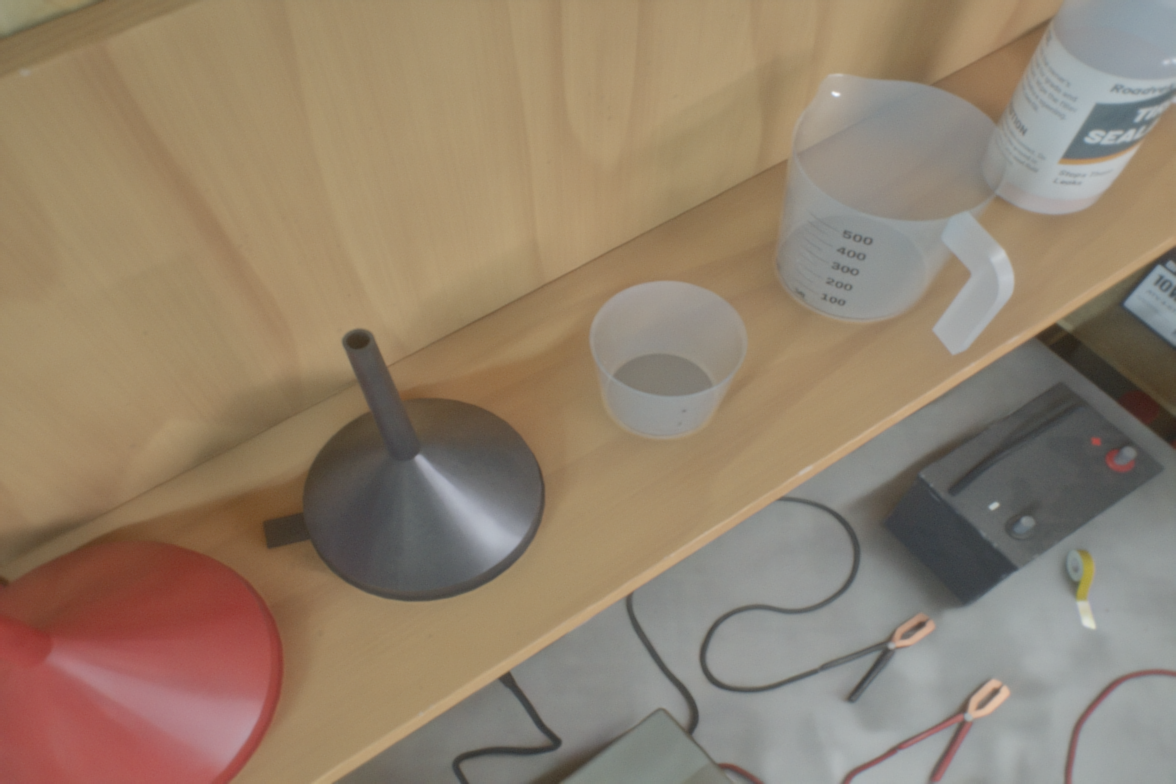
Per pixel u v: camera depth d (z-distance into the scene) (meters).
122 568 0.450
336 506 0.470
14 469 0.438
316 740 0.447
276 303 0.452
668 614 1.098
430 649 0.467
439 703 0.456
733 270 0.580
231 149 0.368
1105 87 0.508
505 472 0.482
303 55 0.353
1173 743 1.030
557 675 1.064
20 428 0.420
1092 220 0.600
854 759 1.021
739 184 0.614
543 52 0.423
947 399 1.237
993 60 0.670
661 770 0.876
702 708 1.047
